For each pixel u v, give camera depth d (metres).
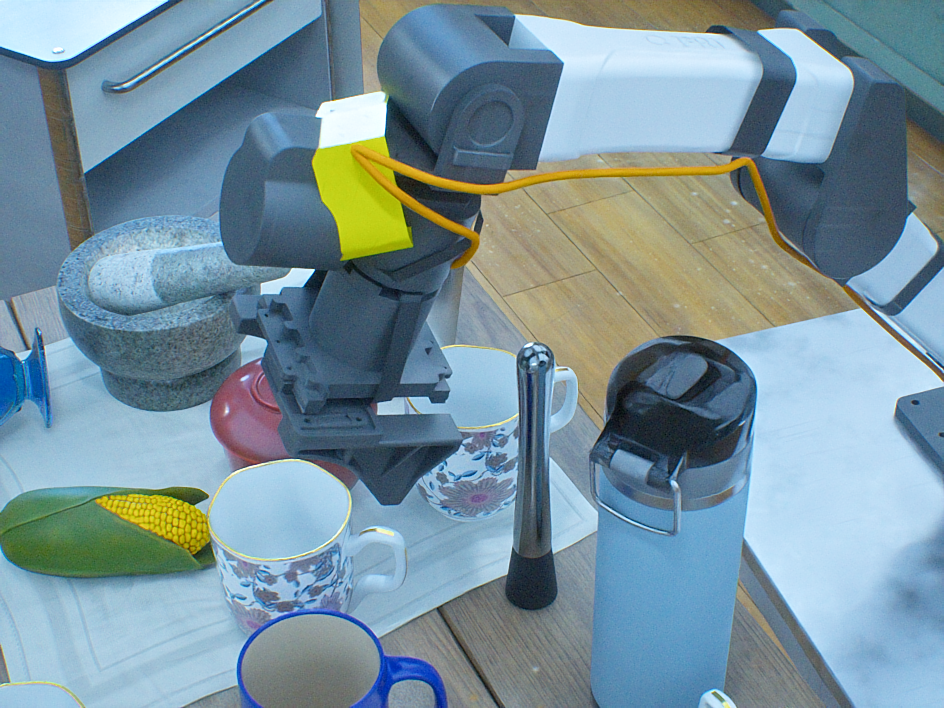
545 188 2.925
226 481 0.993
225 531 1.005
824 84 0.834
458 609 1.043
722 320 2.608
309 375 0.820
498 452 1.049
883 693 1.018
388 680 0.884
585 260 2.745
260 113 1.942
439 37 0.759
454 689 0.990
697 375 0.823
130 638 1.024
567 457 1.157
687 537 0.836
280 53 1.928
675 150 0.830
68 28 1.537
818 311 2.625
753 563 1.120
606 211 2.864
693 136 0.827
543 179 0.789
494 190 0.765
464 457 1.047
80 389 1.222
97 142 1.593
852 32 3.083
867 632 1.059
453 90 0.739
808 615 1.072
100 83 1.568
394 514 1.112
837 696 1.030
